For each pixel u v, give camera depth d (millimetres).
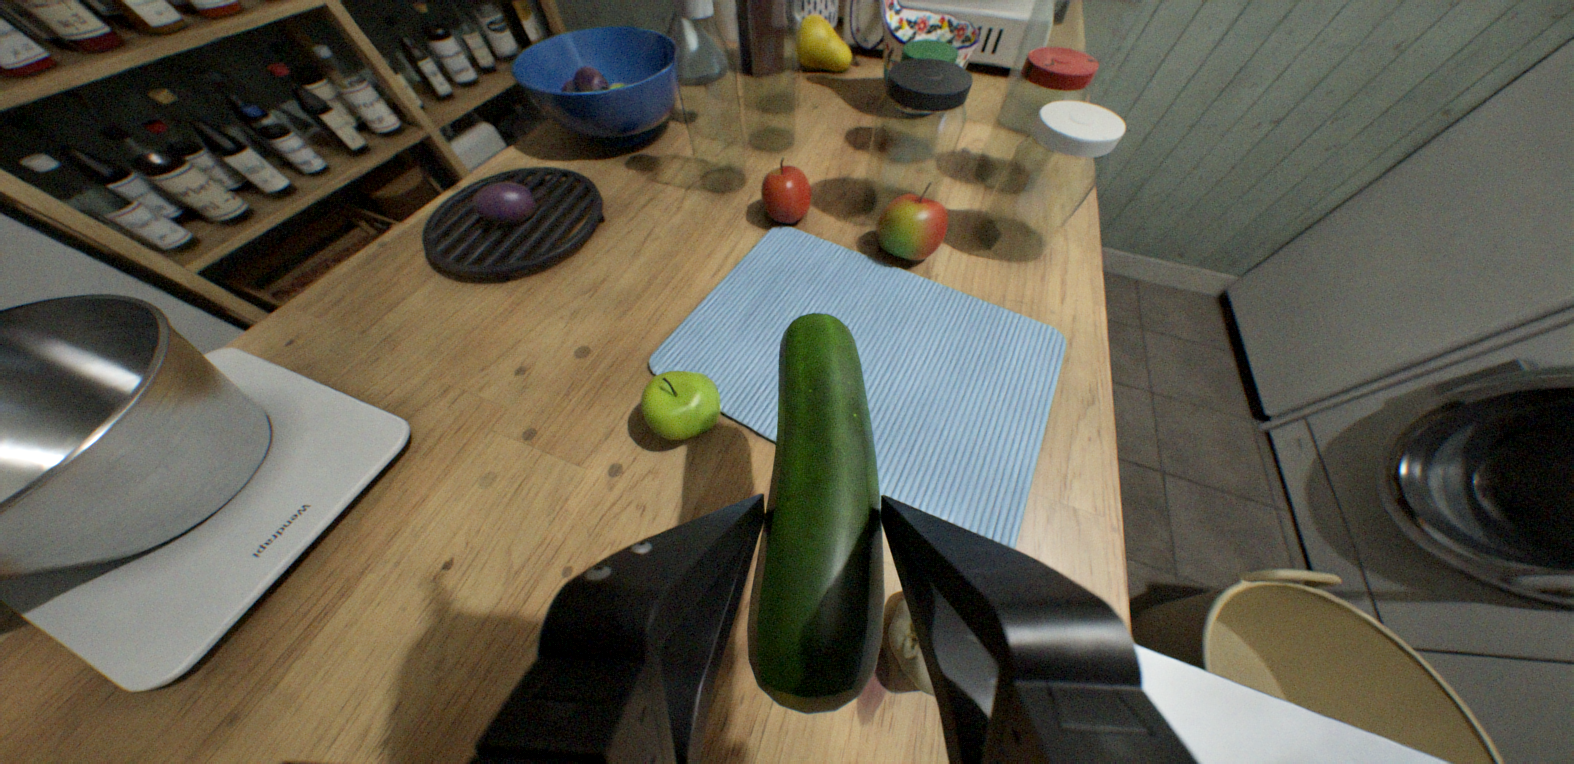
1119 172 1311
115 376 250
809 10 662
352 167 1111
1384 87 967
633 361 325
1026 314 353
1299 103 1038
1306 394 1097
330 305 357
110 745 198
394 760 195
